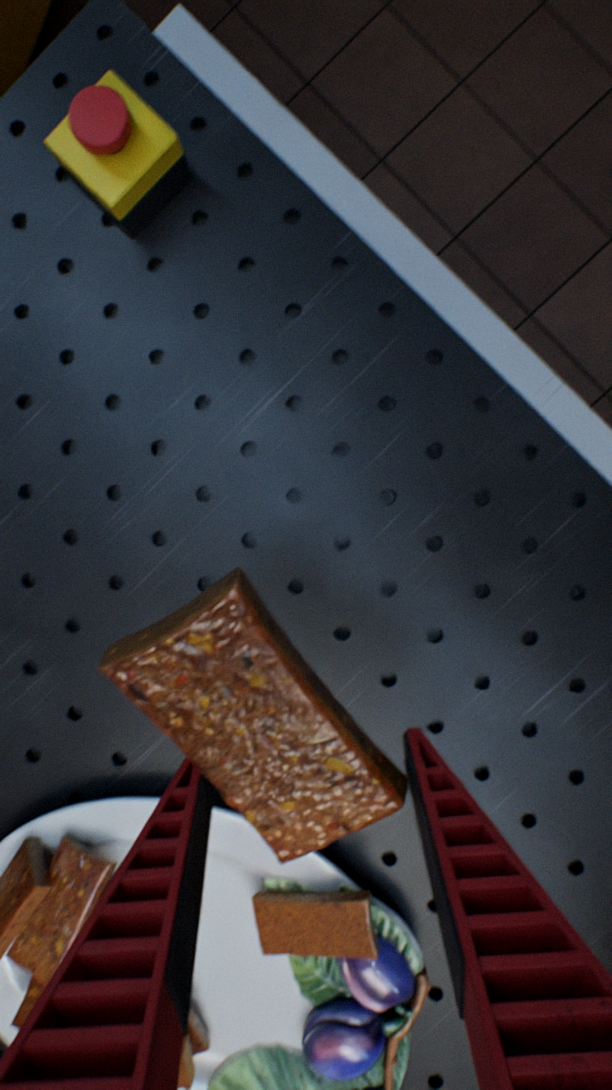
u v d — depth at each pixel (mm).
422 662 495
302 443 495
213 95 490
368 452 492
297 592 512
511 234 1201
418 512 491
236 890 501
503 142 1196
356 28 1205
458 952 131
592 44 1180
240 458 499
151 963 141
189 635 163
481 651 492
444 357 486
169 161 454
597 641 487
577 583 486
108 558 508
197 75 493
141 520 505
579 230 1193
